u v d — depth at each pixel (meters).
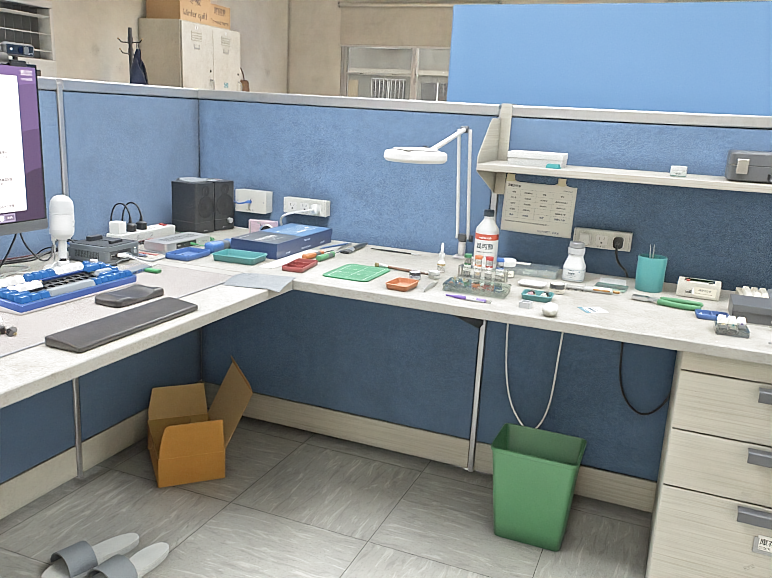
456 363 2.372
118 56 6.202
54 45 5.145
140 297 1.552
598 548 2.068
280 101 2.417
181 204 2.369
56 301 1.495
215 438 2.293
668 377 2.127
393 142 2.299
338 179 2.397
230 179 2.555
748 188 1.747
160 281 1.742
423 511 2.204
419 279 1.922
